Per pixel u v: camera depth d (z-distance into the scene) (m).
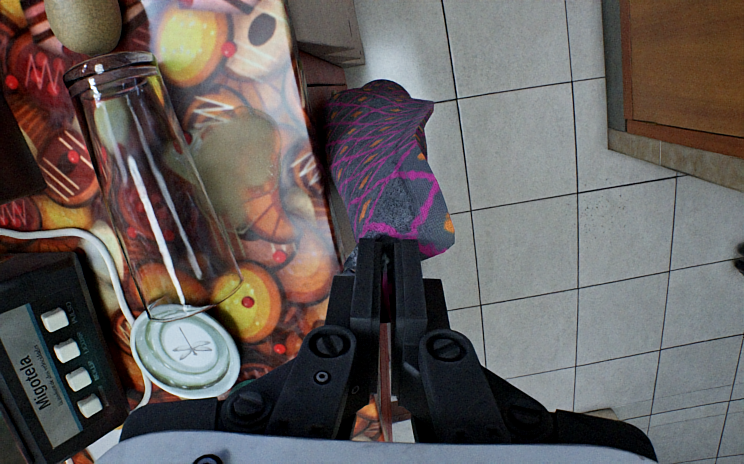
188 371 0.348
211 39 0.261
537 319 1.286
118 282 0.326
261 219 0.305
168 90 0.273
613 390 1.384
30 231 0.317
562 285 1.240
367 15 0.994
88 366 0.312
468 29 0.996
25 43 0.263
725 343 1.301
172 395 0.372
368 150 0.243
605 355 1.330
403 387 0.098
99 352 0.320
